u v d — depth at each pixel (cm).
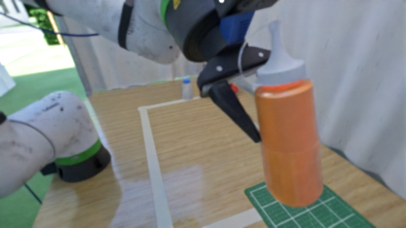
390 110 46.6
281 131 17.2
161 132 76.8
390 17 43.2
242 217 45.3
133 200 50.5
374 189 50.6
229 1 15.4
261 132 19.4
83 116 52.3
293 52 74.9
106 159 61.7
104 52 108.3
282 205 47.3
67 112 48.0
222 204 48.5
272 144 18.5
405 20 41.6
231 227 43.4
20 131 38.5
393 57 45.3
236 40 21.5
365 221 43.2
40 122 41.8
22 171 36.9
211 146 68.2
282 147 17.9
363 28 50.2
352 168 57.0
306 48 66.8
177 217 46.0
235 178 55.4
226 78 22.2
